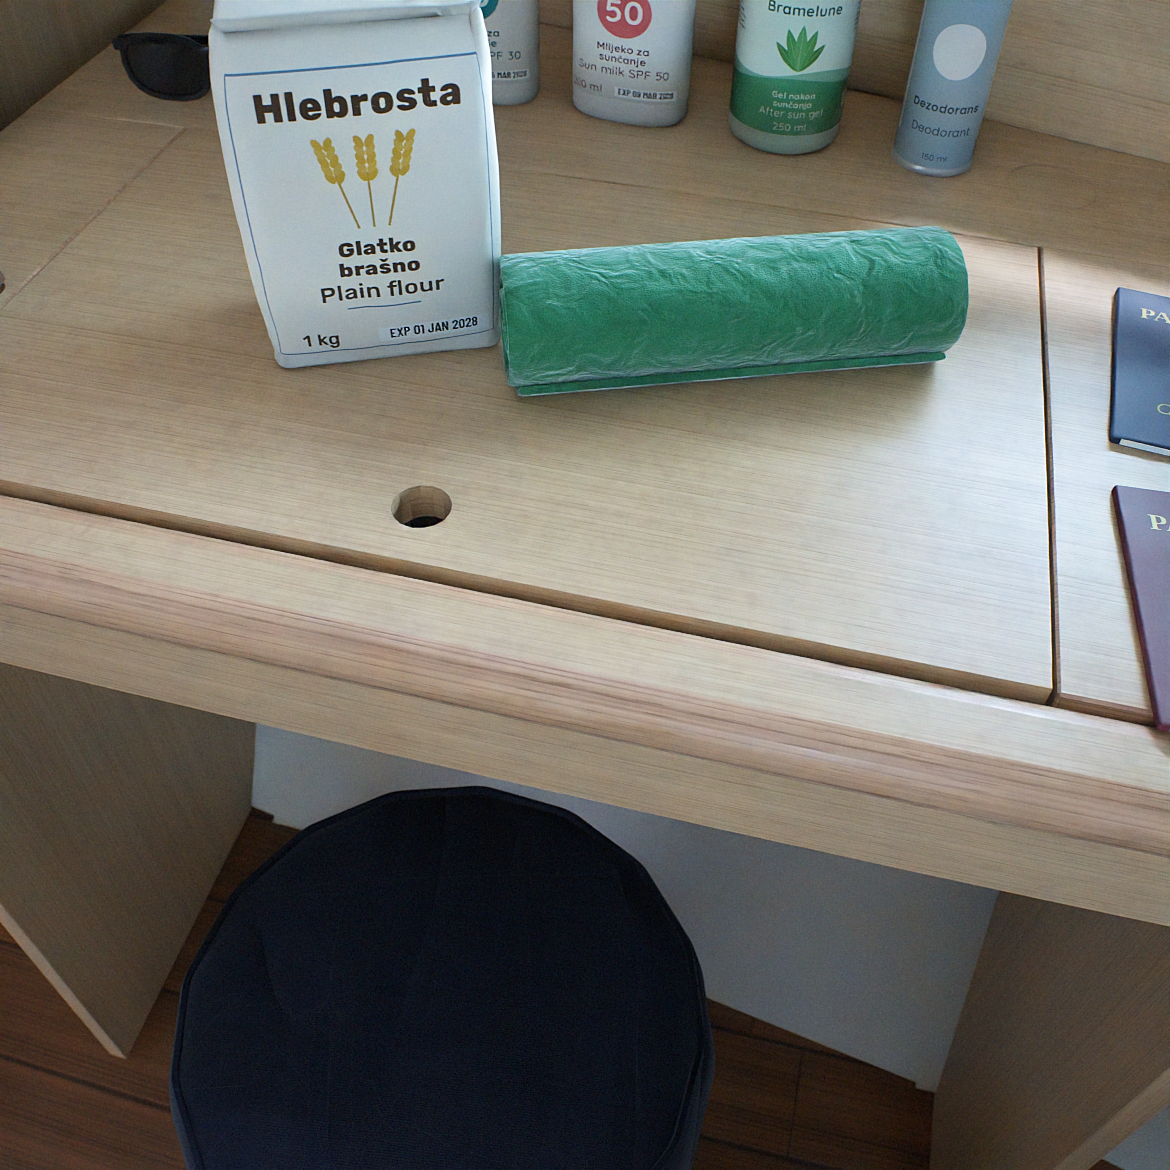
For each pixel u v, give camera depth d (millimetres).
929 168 654
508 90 697
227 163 449
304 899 679
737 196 637
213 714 1084
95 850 918
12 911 818
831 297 494
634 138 681
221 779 1128
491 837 712
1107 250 608
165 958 1077
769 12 611
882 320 501
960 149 646
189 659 497
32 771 813
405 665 420
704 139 682
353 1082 602
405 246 485
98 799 908
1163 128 662
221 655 488
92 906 929
